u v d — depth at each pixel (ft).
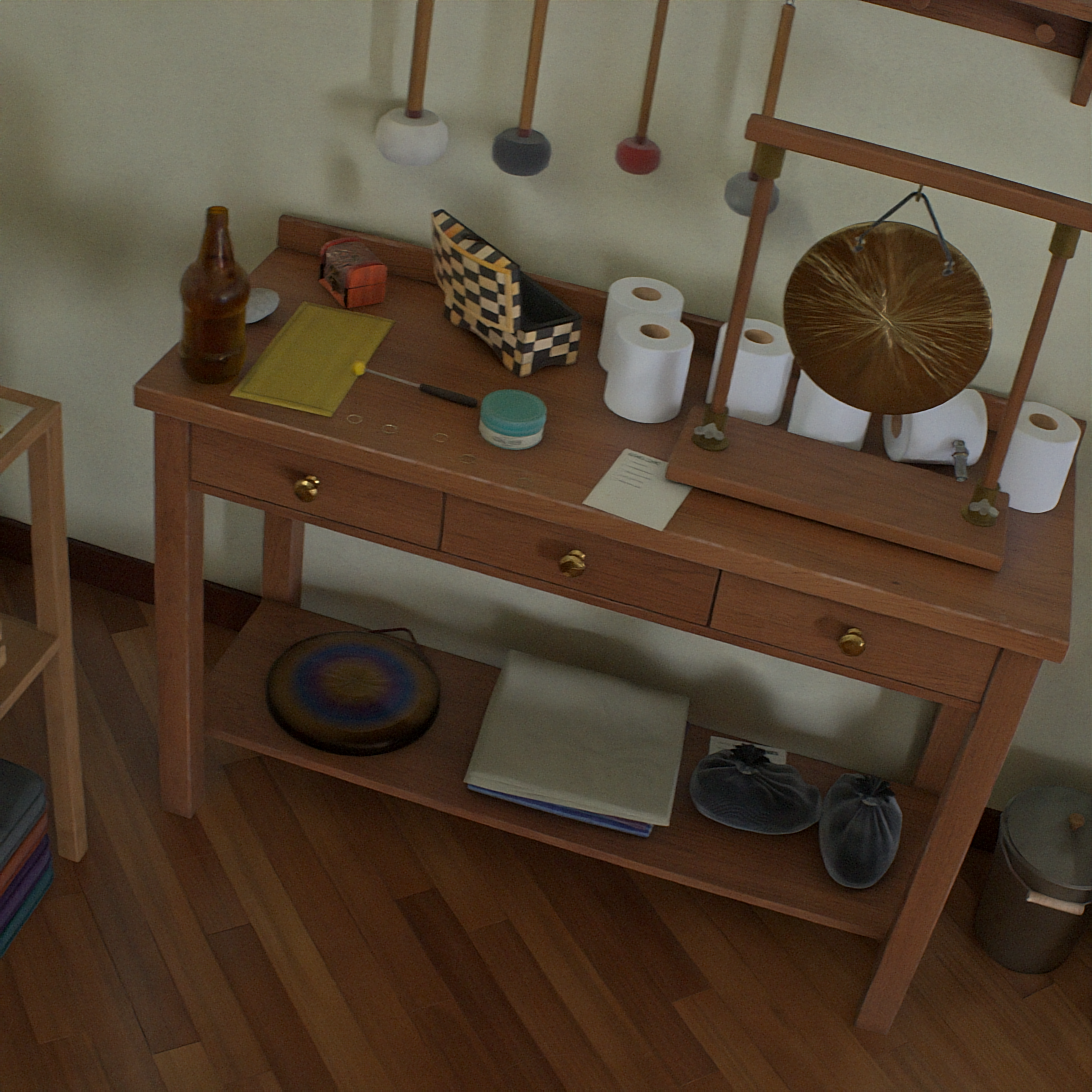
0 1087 6.992
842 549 6.683
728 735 8.854
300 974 7.821
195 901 8.101
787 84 7.159
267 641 9.004
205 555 9.645
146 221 8.523
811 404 7.161
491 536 6.999
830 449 7.123
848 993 8.135
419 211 8.037
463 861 8.580
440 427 7.047
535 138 7.439
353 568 9.364
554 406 7.302
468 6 7.389
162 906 8.041
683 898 8.554
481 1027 7.705
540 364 7.497
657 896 8.544
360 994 7.773
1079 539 7.925
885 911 7.921
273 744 8.356
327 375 7.263
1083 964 8.443
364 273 7.735
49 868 7.940
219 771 8.875
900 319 6.475
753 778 8.207
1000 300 7.401
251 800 8.733
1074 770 8.661
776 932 8.428
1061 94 6.801
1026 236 7.199
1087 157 6.914
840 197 7.372
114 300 8.857
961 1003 8.147
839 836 8.016
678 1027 7.845
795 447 7.097
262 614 9.185
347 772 8.266
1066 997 8.238
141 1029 7.412
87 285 8.856
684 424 7.318
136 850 8.320
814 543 6.693
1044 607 6.531
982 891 8.826
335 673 8.719
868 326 6.532
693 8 7.094
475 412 7.180
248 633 9.037
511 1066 7.537
